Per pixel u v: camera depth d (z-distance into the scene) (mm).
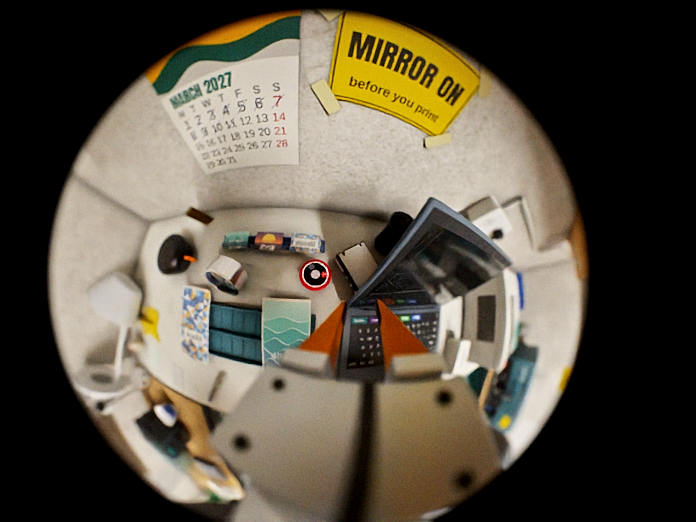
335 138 123
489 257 87
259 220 285
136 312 158
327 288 272
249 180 201
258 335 236
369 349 238
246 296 252
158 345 187
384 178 183
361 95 56
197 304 218
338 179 205
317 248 270
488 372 283
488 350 163
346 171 184
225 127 83
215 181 184
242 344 227
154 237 240
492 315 182
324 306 265
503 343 122
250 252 269
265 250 273
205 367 206
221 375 198
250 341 232
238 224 278
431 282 150
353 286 259
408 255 105
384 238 253
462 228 67
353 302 216
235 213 282
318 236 275
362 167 170
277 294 260
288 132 112
